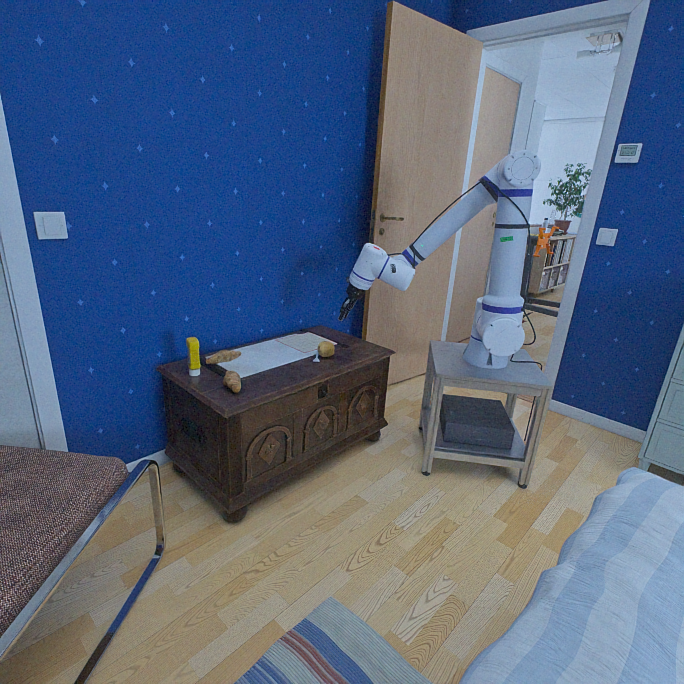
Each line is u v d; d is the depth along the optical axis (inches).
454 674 45.93
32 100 50.72
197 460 67.55
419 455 83.98
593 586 28.14
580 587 28.35
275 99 73.79
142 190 62.28
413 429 93.10
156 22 57.76
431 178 99.75
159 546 57.98
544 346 150.89
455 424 76.73
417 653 47.81
